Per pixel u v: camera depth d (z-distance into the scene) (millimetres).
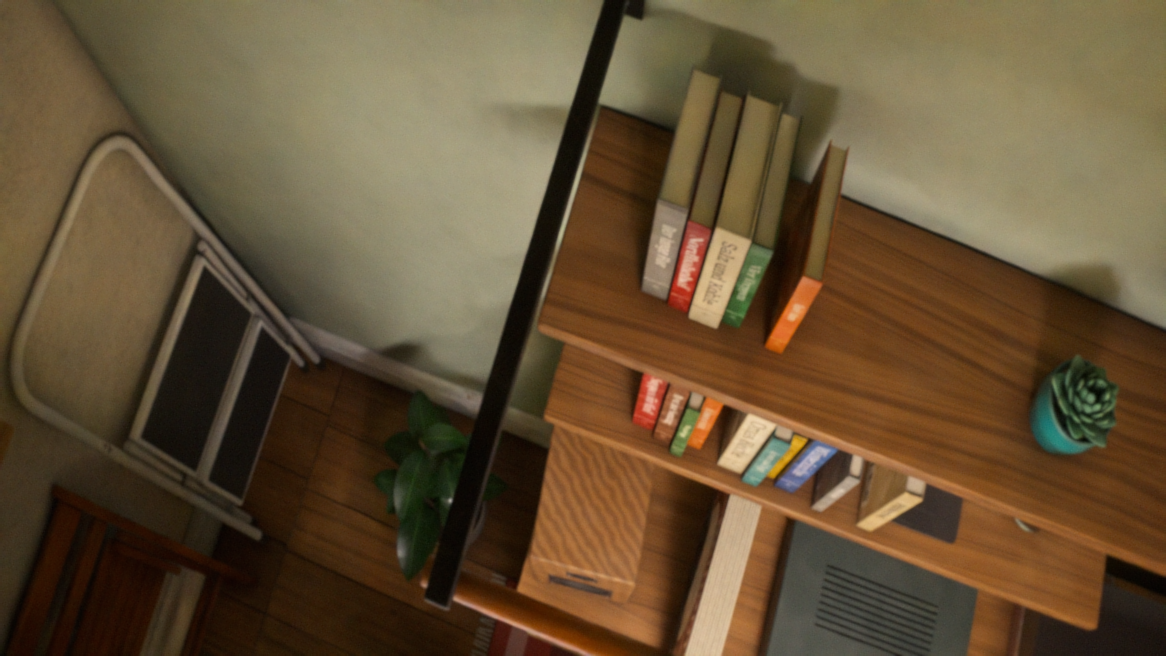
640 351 1030
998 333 1040
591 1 955
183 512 2329
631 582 1414
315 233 1873
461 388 2477
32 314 1510
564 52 1049
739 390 1019
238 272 2127
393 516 2556
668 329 1037
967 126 897
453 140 1325
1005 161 917
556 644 2357
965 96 862
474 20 1058
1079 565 1307
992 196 974
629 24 965
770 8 866
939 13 787
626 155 1091
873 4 810
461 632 2478
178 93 1523
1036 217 973
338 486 2575
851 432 1008
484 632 2479
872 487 1283
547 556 1423
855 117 955
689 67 990
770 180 884
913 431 1009
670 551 1707
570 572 1462
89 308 1712
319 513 2555
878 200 1066
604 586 1511
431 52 1147
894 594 1606
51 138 1477
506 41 1071
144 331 1937
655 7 927
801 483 1276
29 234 1481
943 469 998
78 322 1686
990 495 991
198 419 2083
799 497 1332
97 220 1670
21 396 1524
